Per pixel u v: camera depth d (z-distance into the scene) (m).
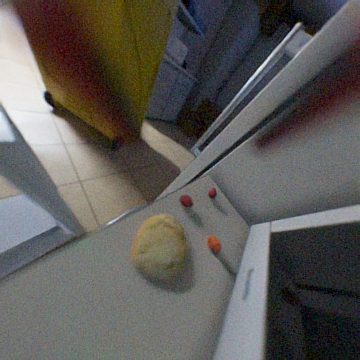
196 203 0.237
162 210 0.185
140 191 1.164
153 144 1.734
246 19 1.620
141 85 0.979
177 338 0.113
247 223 0.317
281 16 1.710
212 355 0.120
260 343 0.099
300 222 0.192
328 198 0.201
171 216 0.178
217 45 1.940
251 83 0.250
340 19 0.150
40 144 0.921
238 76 2.290
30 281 0.088
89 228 0.790
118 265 0.120
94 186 0.959
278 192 0.248
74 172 0.938
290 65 0.189
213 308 0.145
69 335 0.084
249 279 0.156
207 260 0.178
